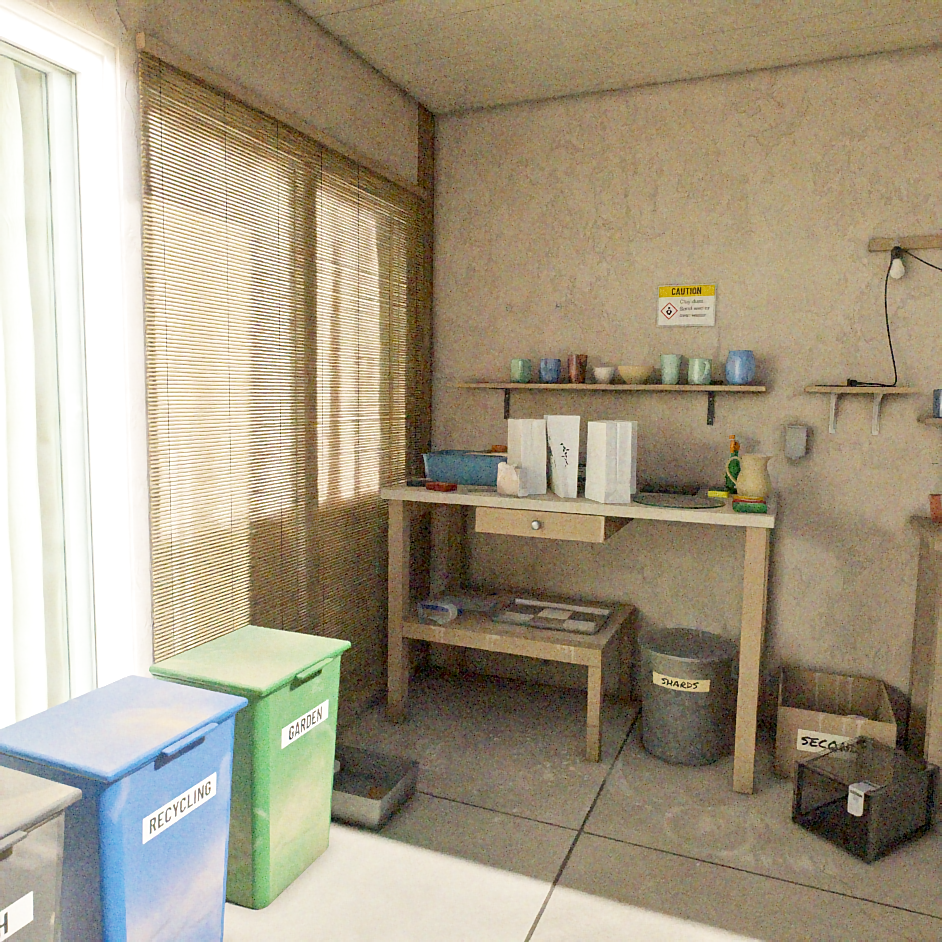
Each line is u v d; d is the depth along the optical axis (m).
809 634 2.897
